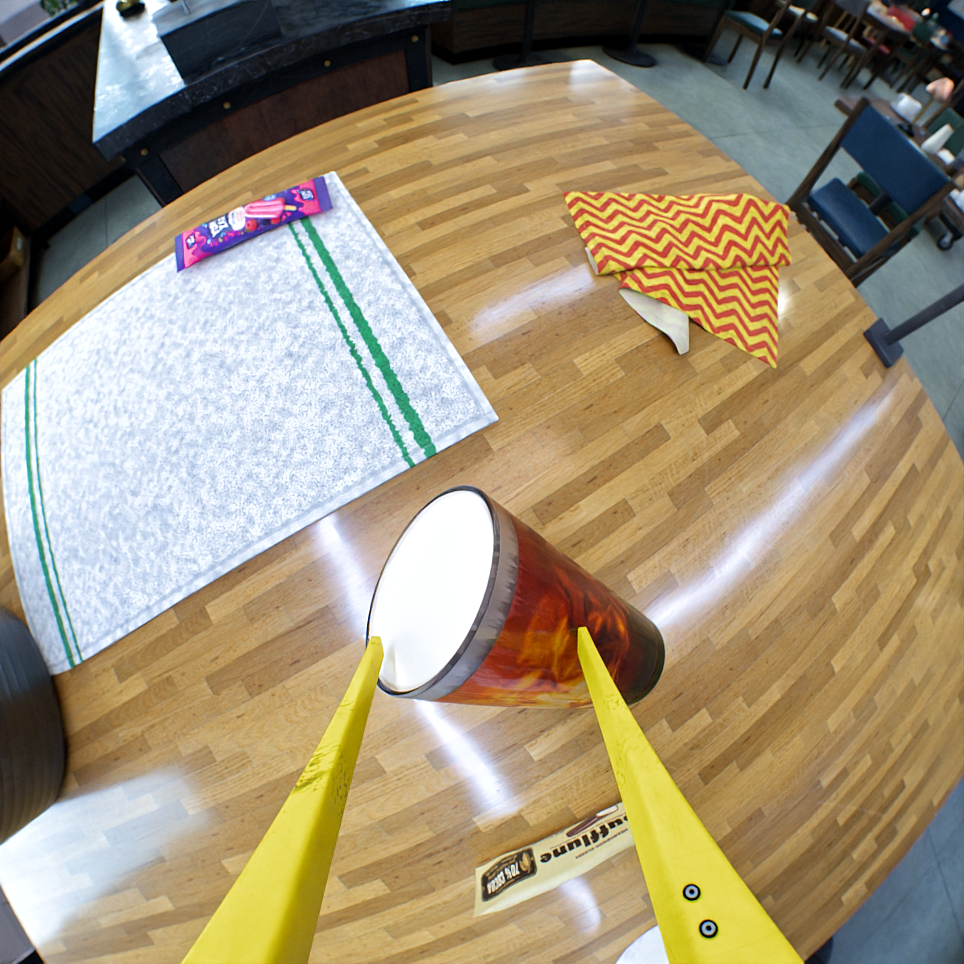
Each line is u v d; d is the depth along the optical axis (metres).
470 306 0.359
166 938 0.208
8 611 0.262
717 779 0.271
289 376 0.336
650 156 0.430
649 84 1.794
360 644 0.294
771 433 0.341
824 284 0.394
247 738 0.271
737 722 0.283
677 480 0.328
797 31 2.425
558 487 0.324
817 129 1.869
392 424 0.328
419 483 0.322
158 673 0.278
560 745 0.280
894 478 0.337
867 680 0.288
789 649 0.297
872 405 0.356
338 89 0.470
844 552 0.317
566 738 0.281
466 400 0.334
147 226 0.391
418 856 0.254
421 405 0.332
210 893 0.229
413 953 0.227
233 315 0.350
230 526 0.306
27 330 0.356
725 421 0.342
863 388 0.361
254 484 0.314
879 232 0.969
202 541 0.302
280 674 0.285
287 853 0.060
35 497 0.303
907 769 0.262
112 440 0.319
